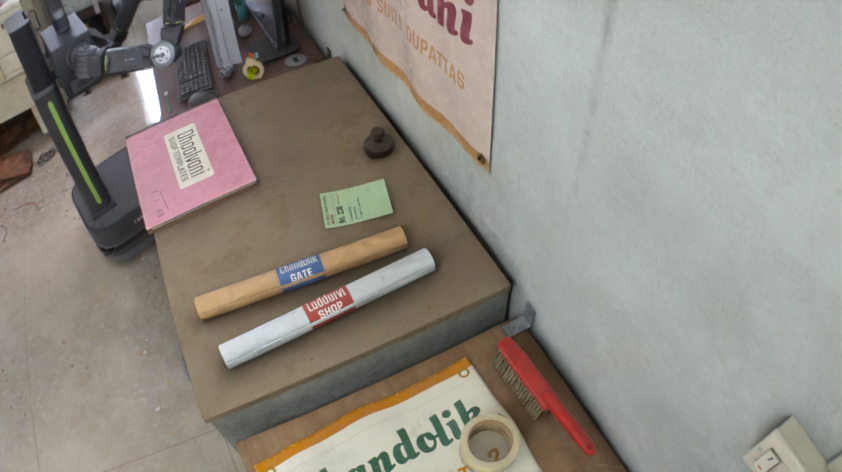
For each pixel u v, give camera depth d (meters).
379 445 1.003
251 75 1.787
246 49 1.934
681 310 0.685
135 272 2.251
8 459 1.664
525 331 1.149
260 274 1.159
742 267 0.555
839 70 0.358
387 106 1.491
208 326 1.080
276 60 1.870
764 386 0.568
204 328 1.077
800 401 0.513
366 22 1.360
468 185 1.196
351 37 1.552
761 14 0.412
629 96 0.636
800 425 0.519
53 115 1.741
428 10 1.022
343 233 1.223
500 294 1.134
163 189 1.307
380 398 1.066
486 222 1.181
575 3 0.654
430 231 1.220
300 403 1.073
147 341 2.034
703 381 0.682
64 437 1.751
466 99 1.023
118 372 1.943
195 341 1.058
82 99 3.145
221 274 1.161
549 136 0.838
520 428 1.016
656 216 0.673
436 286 1.130
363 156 1.374
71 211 2.503
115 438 1.767
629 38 0.594
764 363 0.559
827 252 0.434
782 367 0.532
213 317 1.093
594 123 0.723
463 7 0.896
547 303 1.054
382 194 1.279
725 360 0.627
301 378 1.008
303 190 1.309
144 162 1.375
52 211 2.511
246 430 1.053
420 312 1.093
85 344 2.018
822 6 0.347
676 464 0.801
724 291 0.595
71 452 1.715
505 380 1.078
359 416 1.040
